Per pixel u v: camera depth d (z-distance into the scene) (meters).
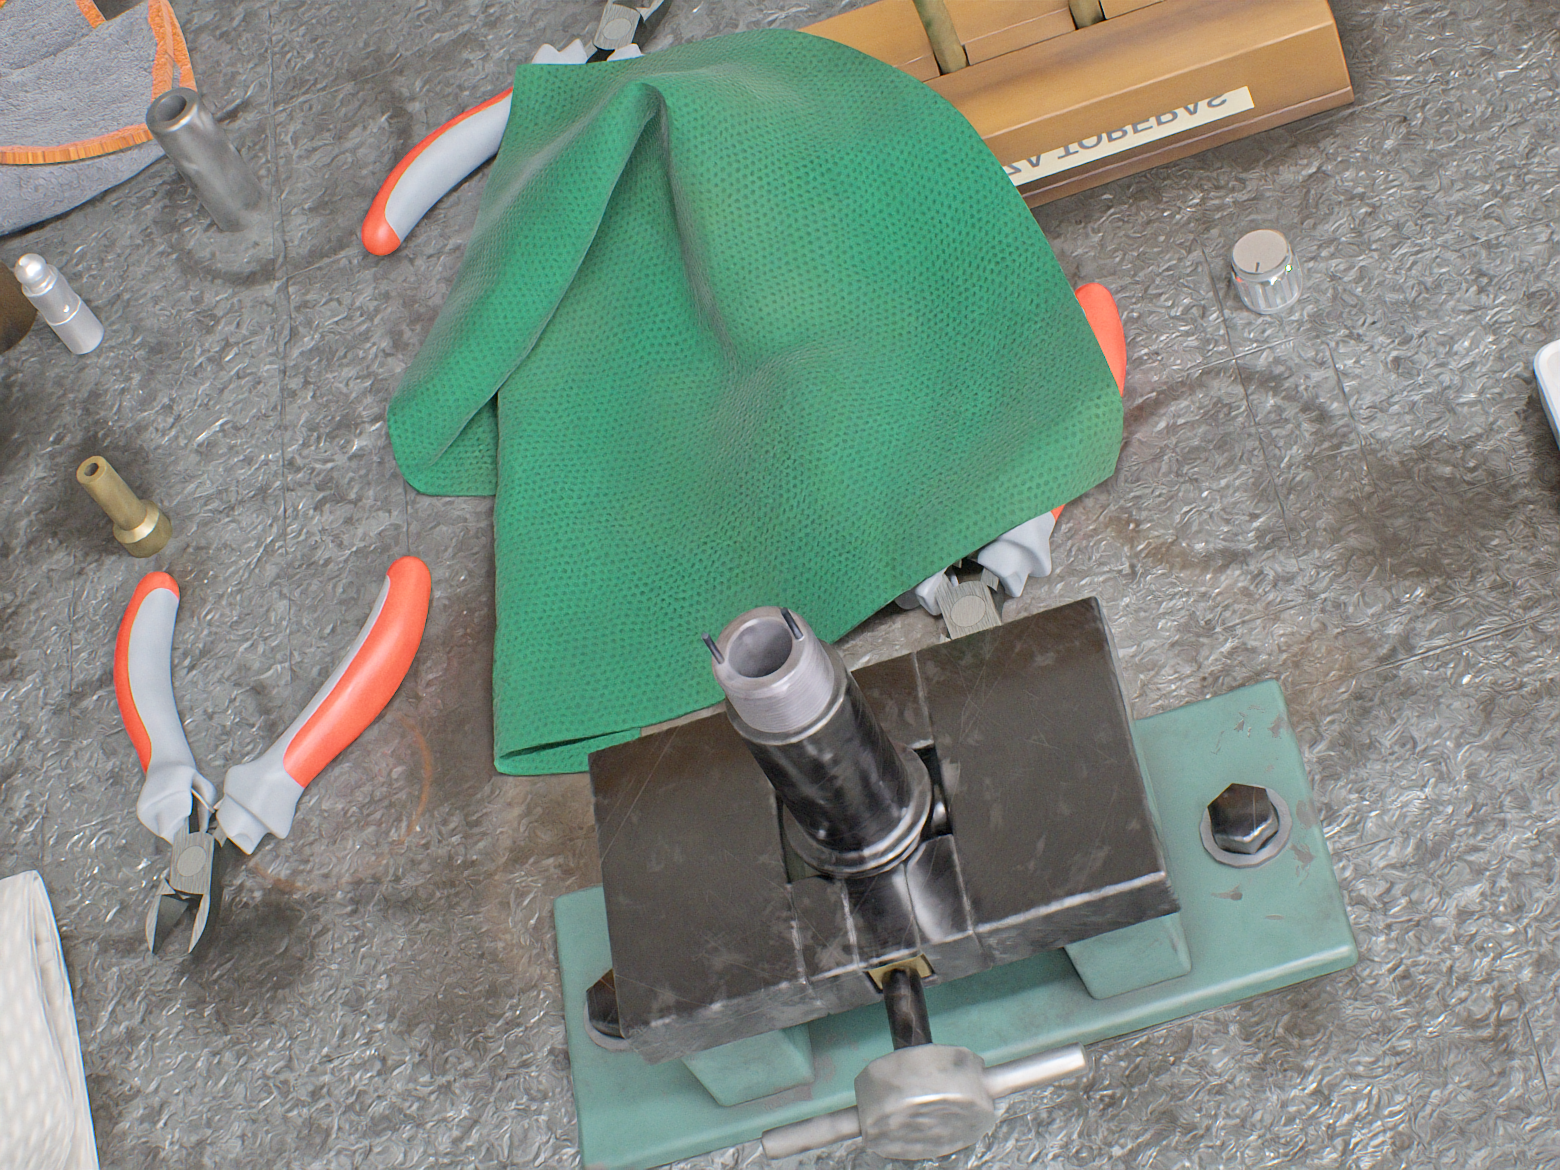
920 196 0.711
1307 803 0.603
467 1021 0.648
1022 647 0.587
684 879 0.581
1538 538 0.630
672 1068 0.615
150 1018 0.676
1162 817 0.612
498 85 0.822
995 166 0.706
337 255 0.804
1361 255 0.690
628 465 0.720
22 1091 0.662
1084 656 0.581
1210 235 0.708
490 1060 0.640
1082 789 0.563
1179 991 0.588
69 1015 0.682
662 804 0.593
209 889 0.677
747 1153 0.607
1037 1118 0.591
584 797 0.673
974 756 0.576
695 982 0.567
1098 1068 0.593
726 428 0.714
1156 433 0.679
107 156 0.839
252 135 0.845
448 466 0.743
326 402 0.773
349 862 0.684
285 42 0.865
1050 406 0.669
